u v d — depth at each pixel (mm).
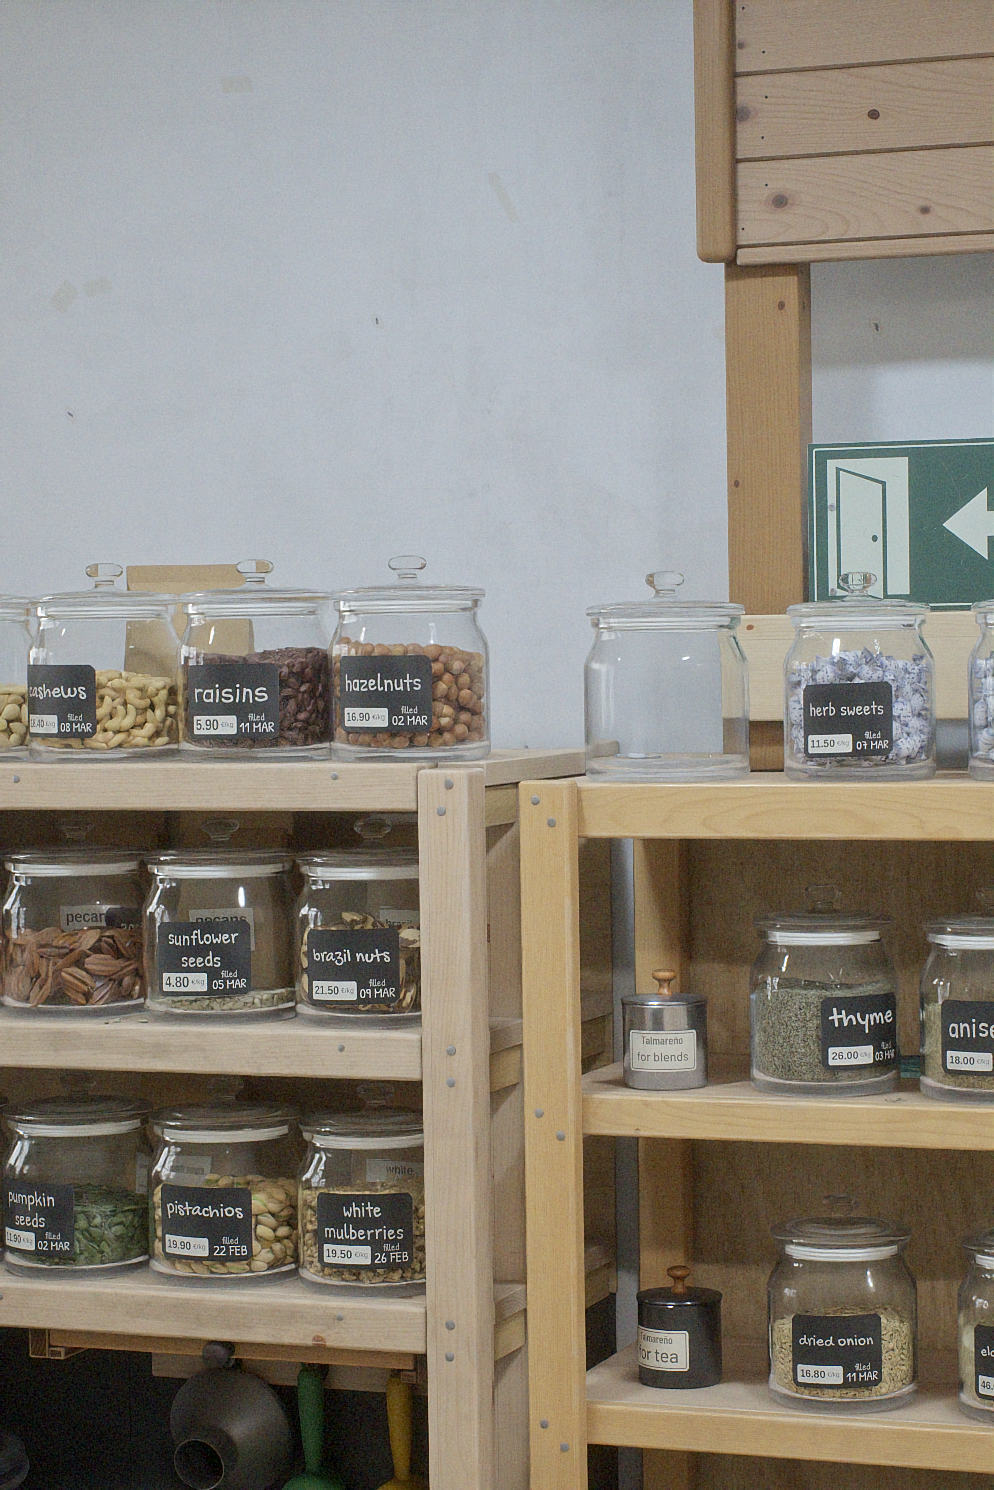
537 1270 2812
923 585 2928
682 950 3073
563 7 3138
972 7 2880
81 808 2930
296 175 3240
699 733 3117
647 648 3132
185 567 3117
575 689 3158
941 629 2902
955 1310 3019
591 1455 3111
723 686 3107
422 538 3208
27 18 3337
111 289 3315
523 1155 2942
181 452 3294
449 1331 2821
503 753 3038
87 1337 2981
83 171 3321
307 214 3238
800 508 2965
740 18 2953
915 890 3018
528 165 3156
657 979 2862
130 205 3304
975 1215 3010
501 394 3174
